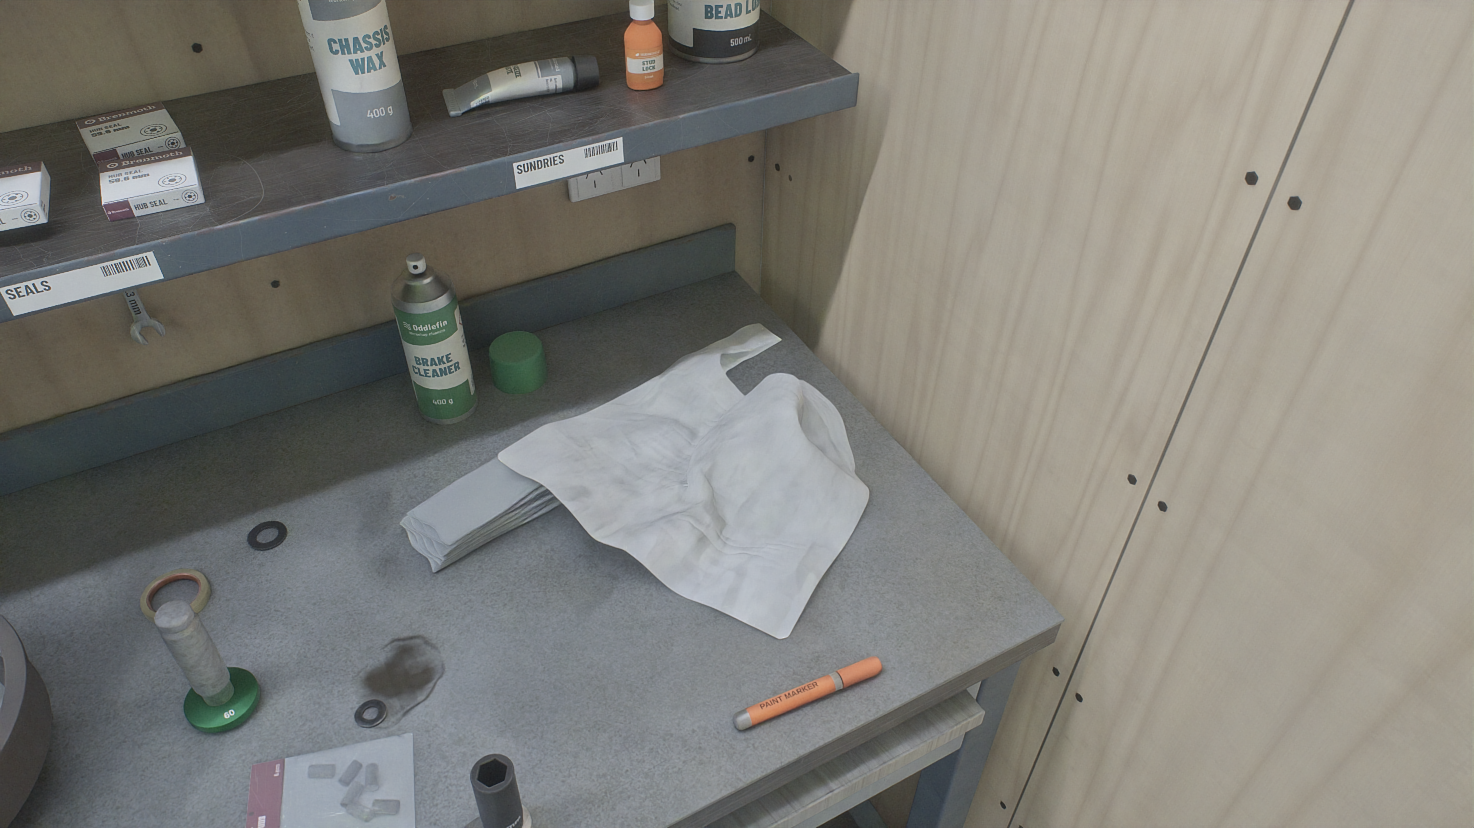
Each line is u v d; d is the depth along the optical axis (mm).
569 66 949
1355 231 665
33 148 875
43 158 864
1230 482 824
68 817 833
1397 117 619
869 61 1067
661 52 959
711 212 1342
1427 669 721
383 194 835
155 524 1058
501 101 953
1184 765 986
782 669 946
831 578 1024
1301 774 857
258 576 1012
